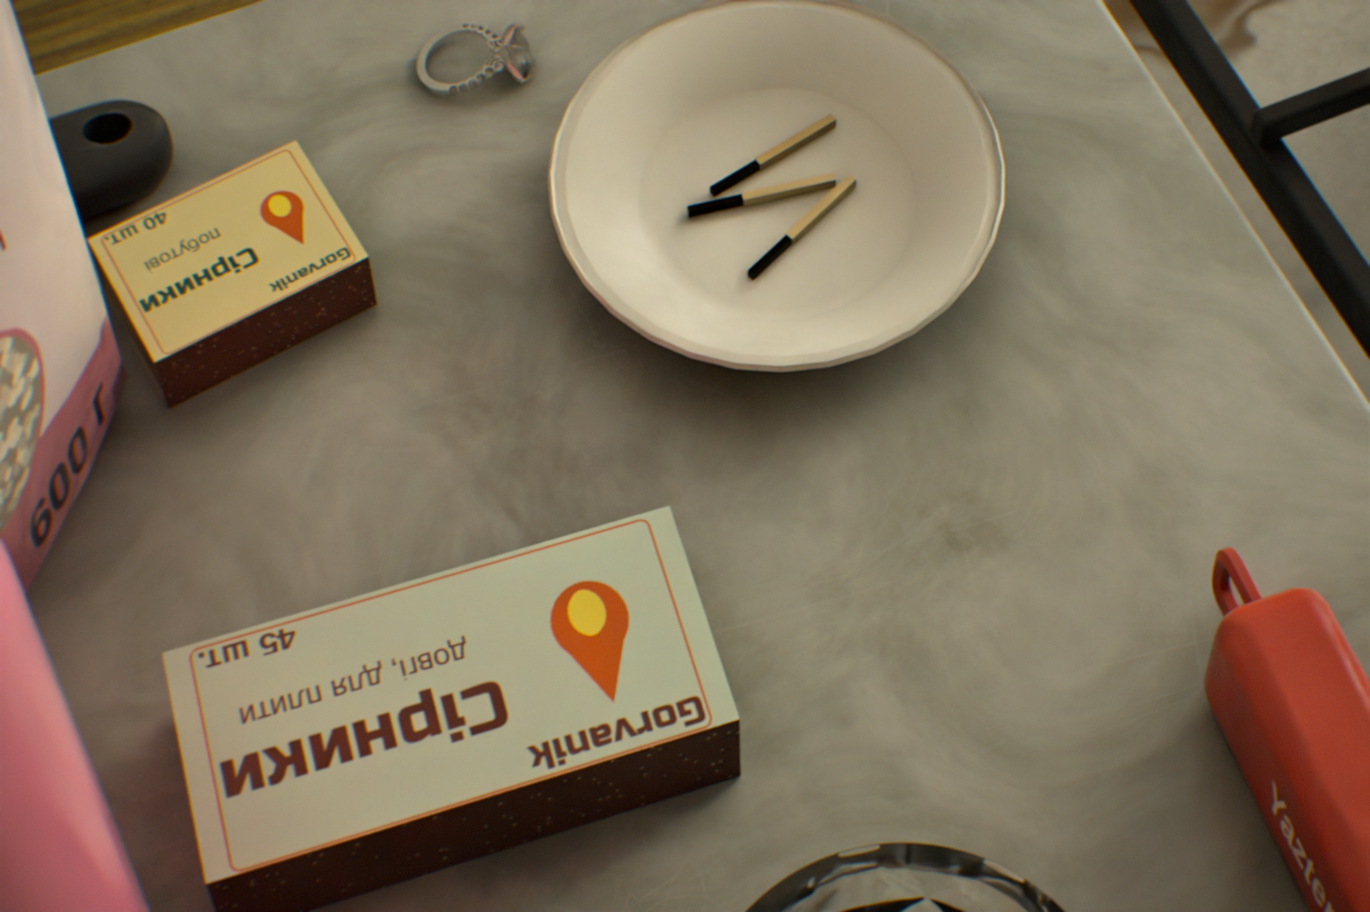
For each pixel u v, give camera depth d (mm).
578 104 578
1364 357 603
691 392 551
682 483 537
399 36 609
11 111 463
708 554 527
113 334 531
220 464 540
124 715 506
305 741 480
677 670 488
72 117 575
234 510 533
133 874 443
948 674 512
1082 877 487
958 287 549
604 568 501
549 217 578
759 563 526
